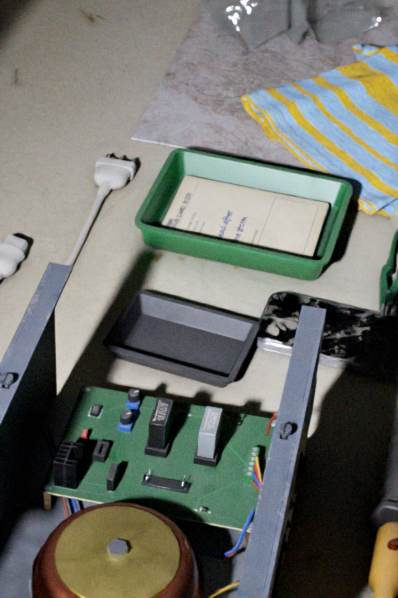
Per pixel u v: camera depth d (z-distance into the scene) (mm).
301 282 1213
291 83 1461
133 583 837
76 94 1444
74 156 1350
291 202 1291
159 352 1125
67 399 1060
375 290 1210
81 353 1120
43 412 1028
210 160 1313
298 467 906
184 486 960
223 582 928
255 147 1379
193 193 1292
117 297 1180
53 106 1422
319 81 1469
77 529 869
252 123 1415
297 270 1204
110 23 1574
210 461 977
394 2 1656
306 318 944
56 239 1241
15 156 1344
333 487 1019
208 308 1148
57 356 1115
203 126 1404
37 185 1307
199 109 1431
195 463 982
